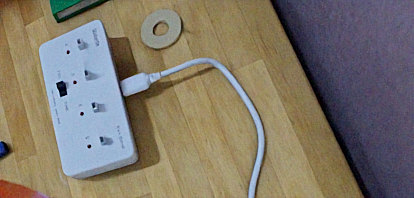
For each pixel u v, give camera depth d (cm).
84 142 17.1
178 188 17.3
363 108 14.4
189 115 17.5
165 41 18.2
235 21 17.2
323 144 15.3
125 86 17.4
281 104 16.0
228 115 16.8
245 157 16.3
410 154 12.6
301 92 15.8
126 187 18.2
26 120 21.0
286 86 16.1
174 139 17.6
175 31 18.0
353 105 15.0
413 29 10.7
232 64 17.0
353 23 13.2
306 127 15.6
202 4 17.9
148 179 17.9
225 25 17.4
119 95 16.8
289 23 18.0
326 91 16.7
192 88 17.6
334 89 16.0
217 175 16.7
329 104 16.9
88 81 17.4
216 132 16.9
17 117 21.3
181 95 17.8
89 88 17.4
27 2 22.0
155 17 18.5
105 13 19.9
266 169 16.0
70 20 20.7
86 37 17.8
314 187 15.2
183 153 17.4
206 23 17.7
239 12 17.2
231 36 17.2
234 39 17.2
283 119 15.9
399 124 12.7
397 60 11.7
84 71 17.1
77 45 17.3
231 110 16.8
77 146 17.2
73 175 17.3
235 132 16.6
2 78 22.0
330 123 17.4
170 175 17.5
